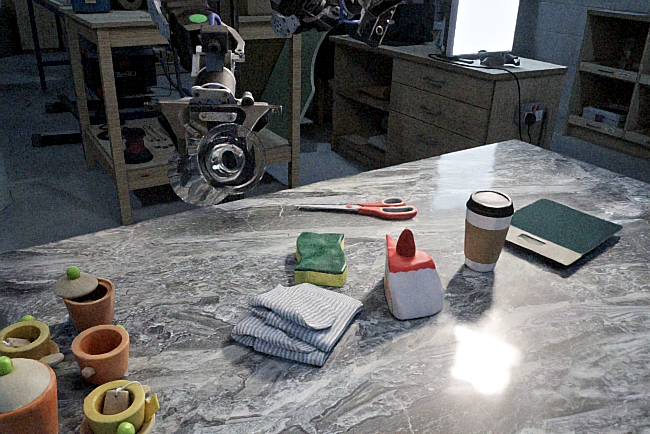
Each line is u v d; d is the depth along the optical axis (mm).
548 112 2481
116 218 2466
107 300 606
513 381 565
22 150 3283
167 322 638
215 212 920
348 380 560
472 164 1188
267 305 607
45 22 6426
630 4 3783
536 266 788
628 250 843
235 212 922
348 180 1075
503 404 534
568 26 4235
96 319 605
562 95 4416
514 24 2611
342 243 800
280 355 583
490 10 2469
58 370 556
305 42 3503
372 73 3387
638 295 724
